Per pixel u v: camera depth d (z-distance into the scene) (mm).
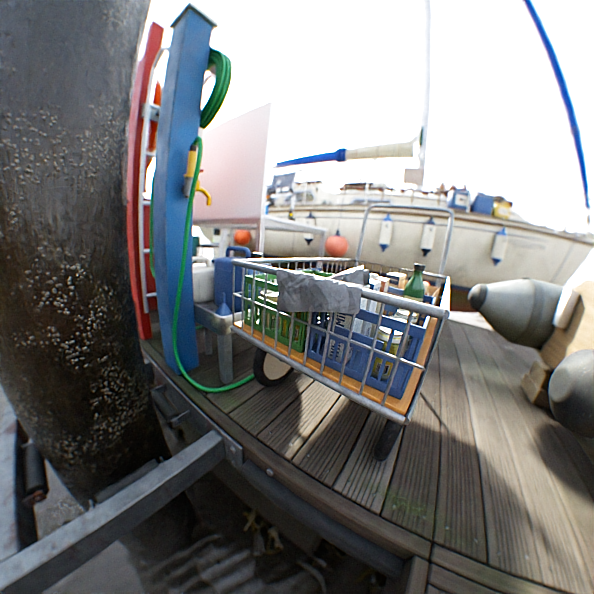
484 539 306
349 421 735
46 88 200
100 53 247
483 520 349
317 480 515
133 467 520
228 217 1541
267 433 656
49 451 356
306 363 489
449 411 774
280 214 3483
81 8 175
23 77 169
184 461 539
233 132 1351
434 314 286
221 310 881
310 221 3056
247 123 1263
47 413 334
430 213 2359
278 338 577
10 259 245
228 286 989
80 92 248
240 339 1301
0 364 273
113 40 254
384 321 376
